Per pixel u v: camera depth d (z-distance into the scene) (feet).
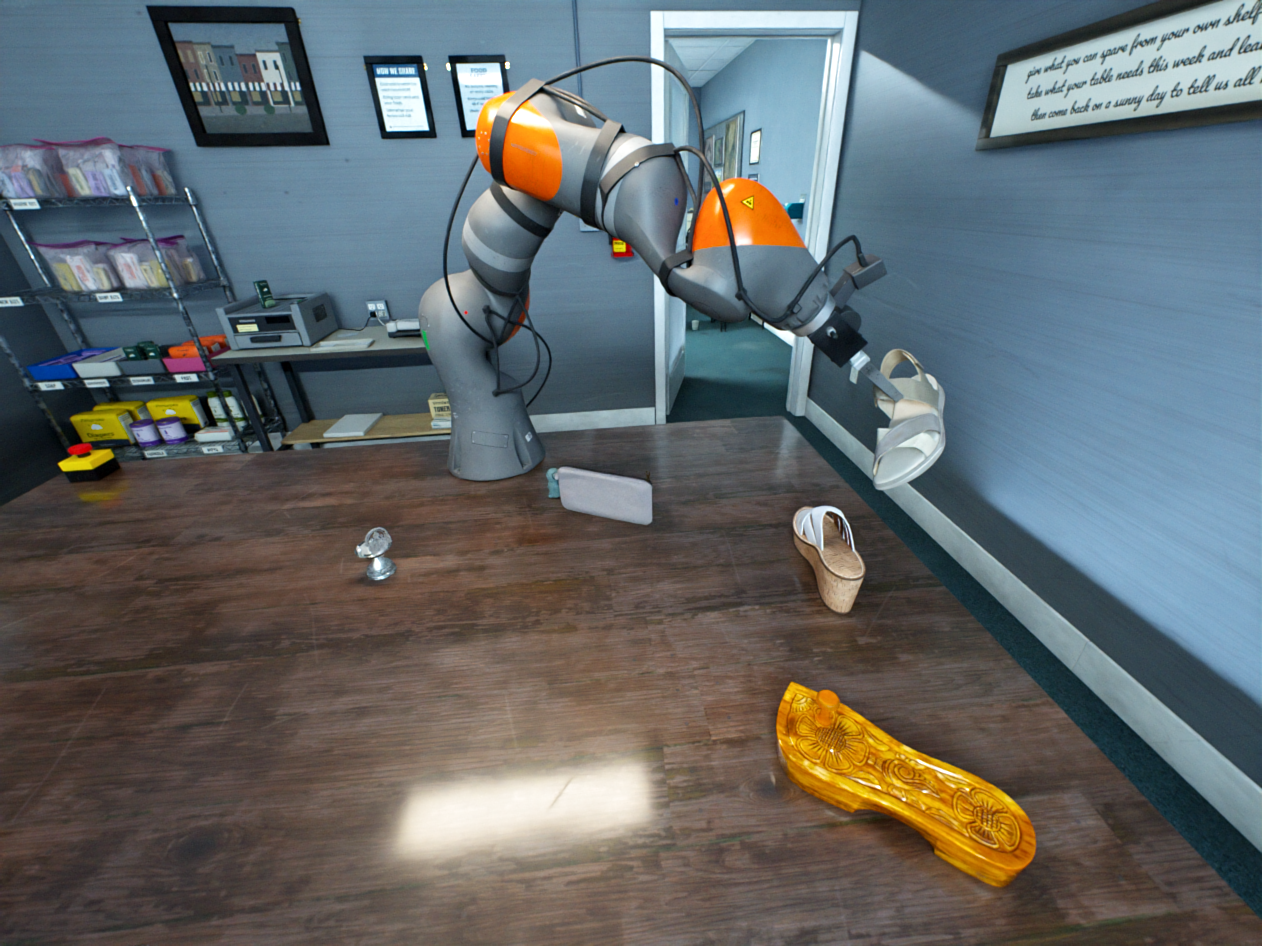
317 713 2.175
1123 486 4.628
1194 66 3.842
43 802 1.878
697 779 1.887
